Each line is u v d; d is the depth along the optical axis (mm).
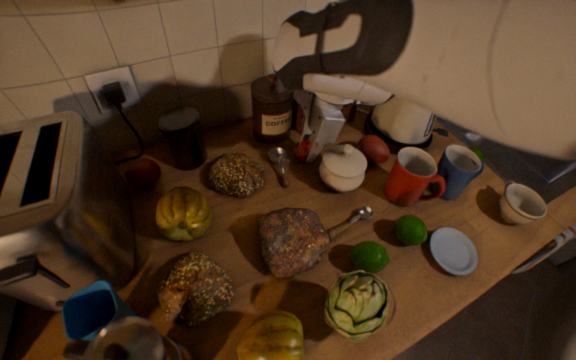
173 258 454
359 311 308
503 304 1314
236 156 571
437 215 545
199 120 530
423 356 1150
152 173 515
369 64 180
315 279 449
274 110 577
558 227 541
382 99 359
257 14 522
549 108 104
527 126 119
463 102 149
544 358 62
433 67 153
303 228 456
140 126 583
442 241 498
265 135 630
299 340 309
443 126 748
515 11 107
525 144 133
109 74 466
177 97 578
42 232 270
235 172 534
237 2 488
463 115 157
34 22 375
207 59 547
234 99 650
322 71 237
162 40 477
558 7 93
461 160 565
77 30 403
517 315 1278
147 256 452
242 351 312
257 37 560
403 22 155
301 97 650
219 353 366
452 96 153
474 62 130
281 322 321
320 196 559
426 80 161
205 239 482
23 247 267
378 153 588
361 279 322
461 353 1159
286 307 416
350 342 387
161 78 530
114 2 400
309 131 603
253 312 408
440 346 1179
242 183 529
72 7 381
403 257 481
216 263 434
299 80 323
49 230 273
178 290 384
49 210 278
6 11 357
